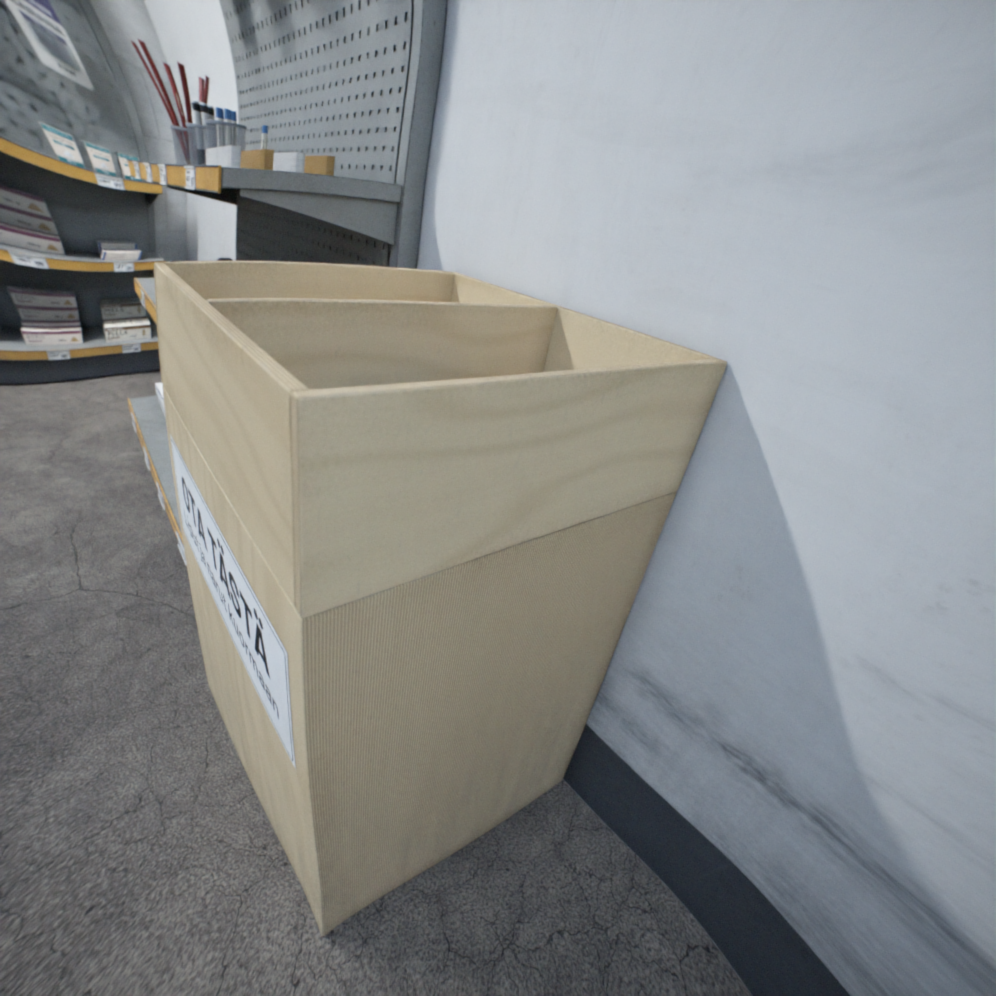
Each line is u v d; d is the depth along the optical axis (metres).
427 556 0.399
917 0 0.402
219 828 0.735
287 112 1.177
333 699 0.412
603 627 0.683
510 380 0.365
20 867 0.690
